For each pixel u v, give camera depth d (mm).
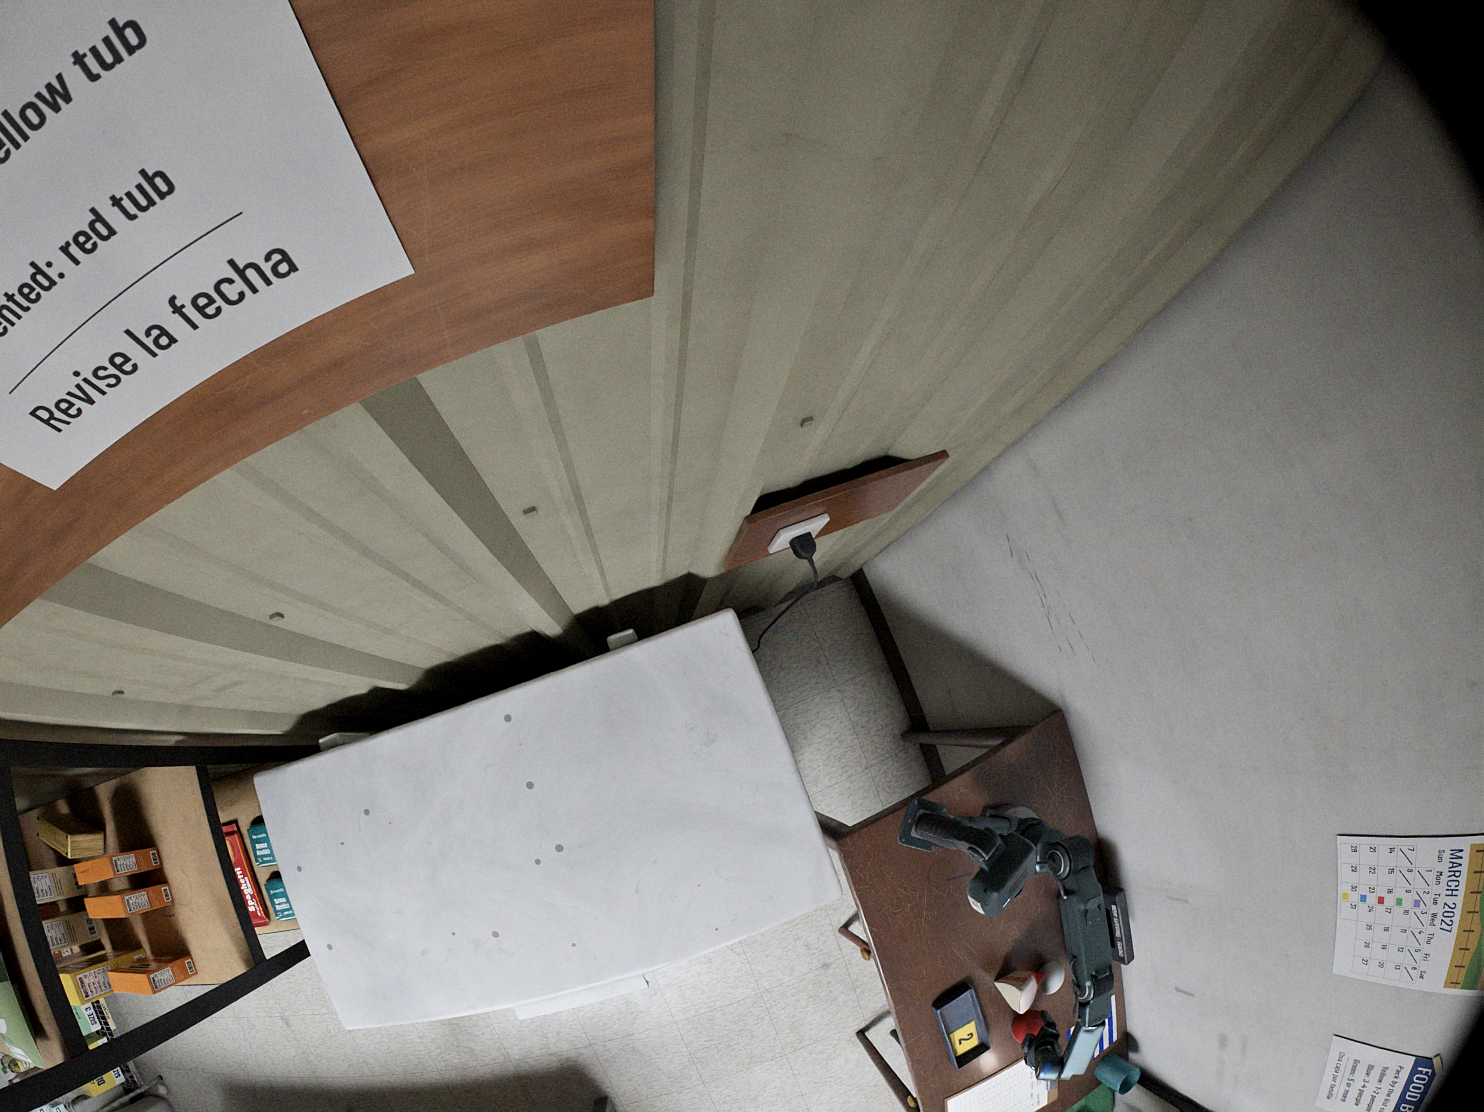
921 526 1235
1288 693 362
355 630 622
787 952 1439
